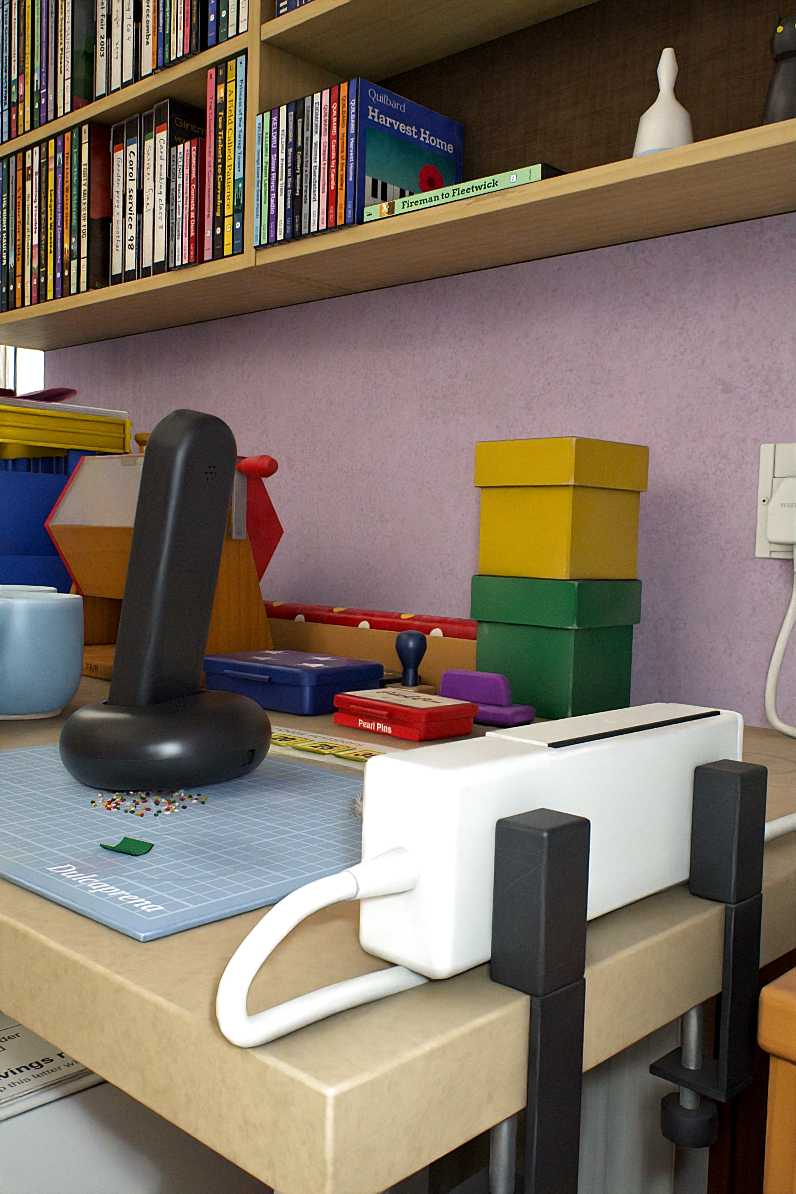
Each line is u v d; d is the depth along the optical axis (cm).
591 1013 34.5
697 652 90.8
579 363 98.0
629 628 87.2
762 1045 35.4
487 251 98.1
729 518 88.5
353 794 55.1
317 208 98.9
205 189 111.9
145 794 53.7
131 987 32.1
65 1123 55.3
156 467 53.4
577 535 81.2
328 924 37.5
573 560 81.1
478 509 106.2
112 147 126.9
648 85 92.0
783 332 85.1
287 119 101.6
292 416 124.4
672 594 92.2
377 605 115.9
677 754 40.6
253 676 82.4
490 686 79.4
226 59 108.8
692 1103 42.8
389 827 32.7
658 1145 82.8
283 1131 27.5
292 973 33.2
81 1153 56.1
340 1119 26.5
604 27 94.7
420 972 32.1
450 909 31.6
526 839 31.8
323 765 63.5
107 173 127.5
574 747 36.2
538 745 35.8
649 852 39.6
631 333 94.3
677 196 81.1
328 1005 29.8
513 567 84.4
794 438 84.7
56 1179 55.1
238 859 43.5
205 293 118.6
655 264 92.6
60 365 158.4
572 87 97.1
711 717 43.5
